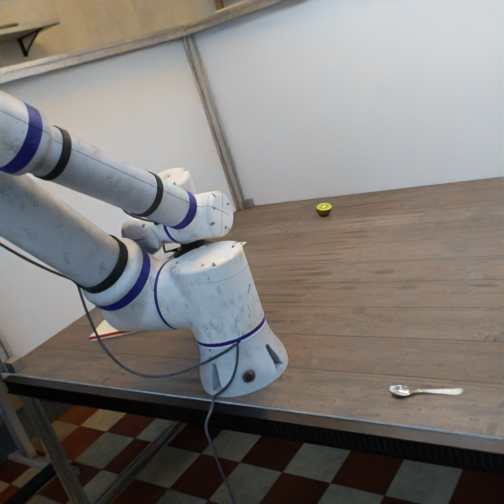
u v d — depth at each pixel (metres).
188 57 2.459
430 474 1.941
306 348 1.347
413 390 1.083
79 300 1.982
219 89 2.495
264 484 2.129
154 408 1.343
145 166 2.249
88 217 2.028
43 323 1.870
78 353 1.706
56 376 1.605
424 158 2.155
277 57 2.291
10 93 1.817
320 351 1.316
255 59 2.345
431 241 1.700
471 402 1.012
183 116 2.430
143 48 2.270
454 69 1.970
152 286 1.265
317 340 1.366
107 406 1.445
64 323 1.931
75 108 2.006
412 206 2.026
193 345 1.532
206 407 1.248
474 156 2.058
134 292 1.239
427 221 1.855
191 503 2.150
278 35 2.249
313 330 1.416
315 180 2.438
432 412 1.018
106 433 2.758
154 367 1.483
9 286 1.784
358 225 2.010
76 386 1.520
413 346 1.224
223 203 1.297
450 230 1.734
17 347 1.796
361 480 2.008
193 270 1.183
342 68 2.172
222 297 1.197
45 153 0.924
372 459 2.085
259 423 1.165
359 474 2.036
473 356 1.131
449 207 1.912
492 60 1.898
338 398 1.135
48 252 1.109
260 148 2.513
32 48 2.995
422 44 1.989
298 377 1.245
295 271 1.795
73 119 1.997
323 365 1.259
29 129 0.890
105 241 1.194
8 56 2.891
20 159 0.898
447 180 2.145
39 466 2.419
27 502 2.447
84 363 1.629
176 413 1.302
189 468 2.340
